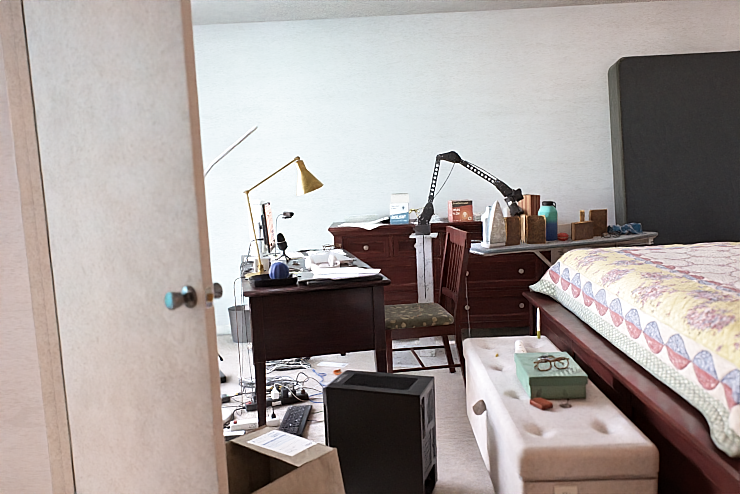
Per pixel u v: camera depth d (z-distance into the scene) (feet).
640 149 14.781
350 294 9.755
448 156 13.090
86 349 6.779
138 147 5.760
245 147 15.943
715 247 10.352
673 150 14.759
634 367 7.231
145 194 5.789
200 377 5.645
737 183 14.694
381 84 15.680
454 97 15.684
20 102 6.889
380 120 15.791
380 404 7.588
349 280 9.624
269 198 16.094
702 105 14.777
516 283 14.710
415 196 16.014
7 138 7.350
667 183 14.737
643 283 7.833
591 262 9.717
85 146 6.284
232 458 7.392
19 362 7.690
